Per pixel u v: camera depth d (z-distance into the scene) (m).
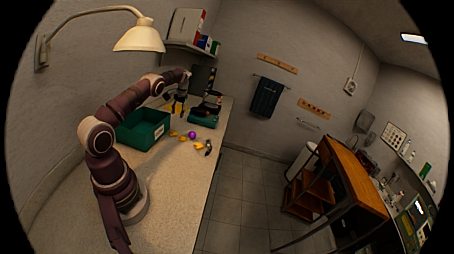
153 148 0.537
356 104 1.509
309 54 1.318
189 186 0.437
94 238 0.157
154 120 0.686
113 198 0.201
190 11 0.525
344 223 1.046
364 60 1.069
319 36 1.132
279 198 1.557
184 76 0.395
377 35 0.506
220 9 1.143
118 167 0.211
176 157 0.538
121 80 0.457
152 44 0.200
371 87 1.258
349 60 1.177
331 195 1.130
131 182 0.253
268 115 1.808
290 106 1.770
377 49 0.747
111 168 0.189
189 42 0.646
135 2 0.249
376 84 1.158
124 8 0.127
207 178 0.494
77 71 0.201
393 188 0.670
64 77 0.154
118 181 0.211
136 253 0.193
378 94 1.140
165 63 0.778
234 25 1.266
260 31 1.273
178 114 0.890
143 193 0.309
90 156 0.153
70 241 0.093
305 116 1.812
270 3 1.009
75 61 0.172
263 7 1.064
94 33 0.184
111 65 0.354
